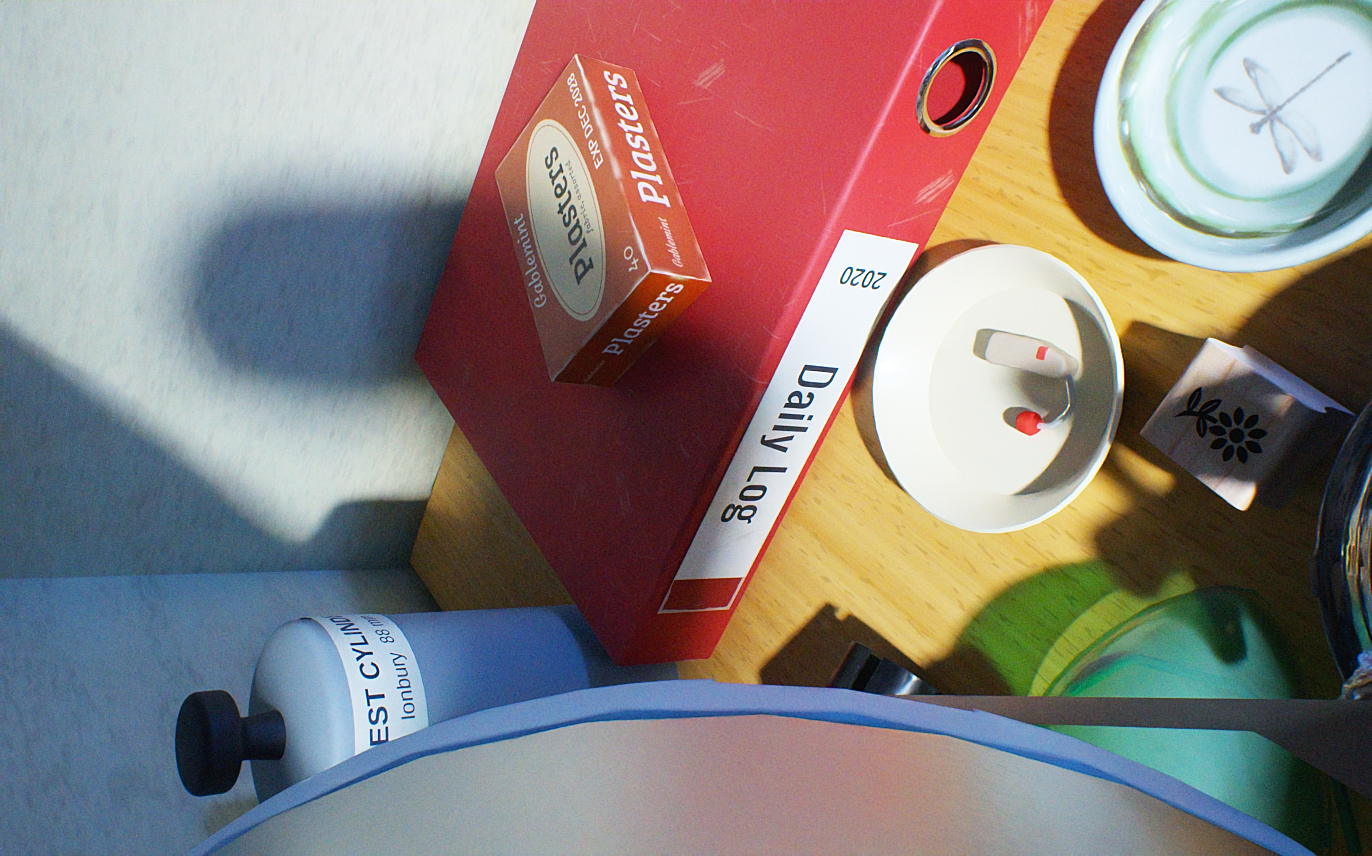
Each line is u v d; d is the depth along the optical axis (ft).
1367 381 1.043
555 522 1.751
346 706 1.442
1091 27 1.275
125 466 2.107
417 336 2.274
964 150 1.368
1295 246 1.029
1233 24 1.122
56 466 2.043
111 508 2.135
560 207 1.624
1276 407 1.009
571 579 1.704
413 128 2.057
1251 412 1.025
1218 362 1.050
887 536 1.457
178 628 2.136
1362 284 1.050
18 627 2.004
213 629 2.165
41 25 1.697
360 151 2.030
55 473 2.049
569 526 1.719
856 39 1.321
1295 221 1.064
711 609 1.623
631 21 1.693
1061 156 1.295
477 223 2.031
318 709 1.447
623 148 1.555
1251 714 0.178
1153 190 1.159
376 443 2.351
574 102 1.615
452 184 2.148
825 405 1.499
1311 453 1.042
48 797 1.714
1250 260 1.054
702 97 1.543
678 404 1.532
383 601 2.417
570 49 1.825
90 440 2.050
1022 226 1.330
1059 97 1.301
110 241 1.897
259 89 1.894
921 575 1.413
